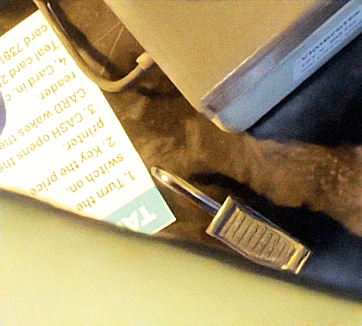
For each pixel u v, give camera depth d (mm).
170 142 349
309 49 275
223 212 301
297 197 331
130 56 358
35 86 368
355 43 331
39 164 364
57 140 363
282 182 333
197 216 342
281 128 336
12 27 376
